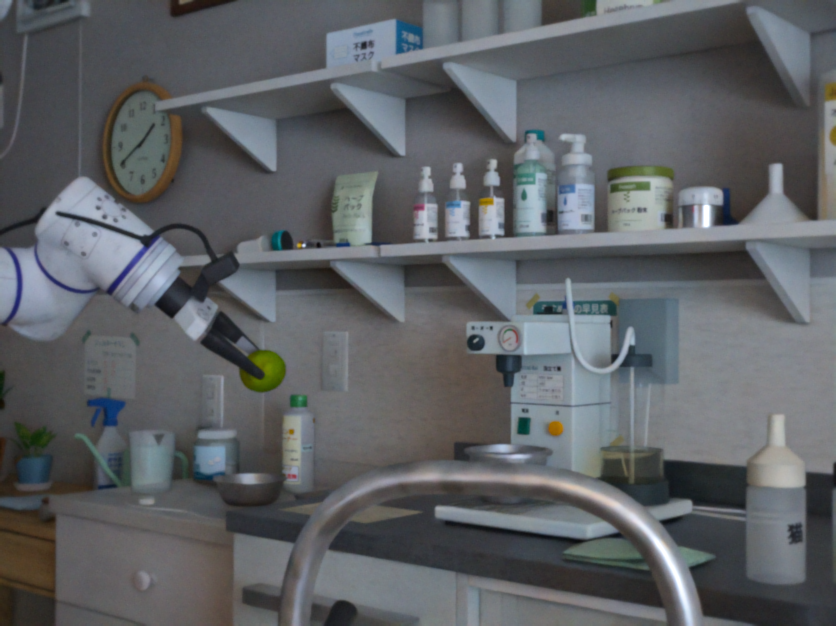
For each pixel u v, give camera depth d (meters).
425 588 1.459
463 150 2.121
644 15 1.630
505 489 1.057
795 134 1.720
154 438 2.700
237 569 1.687
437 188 2.160
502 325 1.576
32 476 2.773
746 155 1.769
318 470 2.324
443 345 2.147
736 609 1.176
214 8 2.576
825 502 1.664
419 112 2.190
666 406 1.852
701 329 1.814
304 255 2.064
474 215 2.103
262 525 1.632
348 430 2.300
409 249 1.906
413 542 1.453
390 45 2.066
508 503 1.571
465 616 1.417
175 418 2.651
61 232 1.422
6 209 3.123
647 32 1.701
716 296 1.798
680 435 1.835
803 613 1.131
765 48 1.611
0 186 3.144
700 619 1.015
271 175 2.451
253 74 2.491
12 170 3.106
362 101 2.110
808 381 1.703
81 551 2.111
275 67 2.447
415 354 2.190
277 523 1.612
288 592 1.113
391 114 2.173
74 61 2.924
